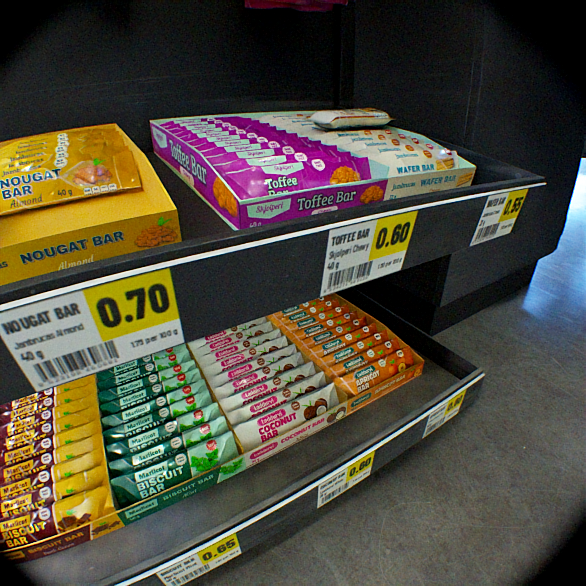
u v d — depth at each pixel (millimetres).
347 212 175
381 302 745
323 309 541
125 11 318
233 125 364
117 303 130
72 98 333
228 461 316
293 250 163
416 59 470
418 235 212
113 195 271
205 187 256
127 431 340
